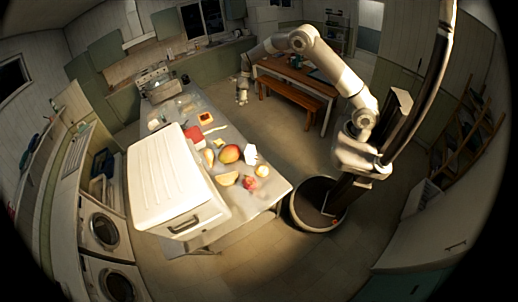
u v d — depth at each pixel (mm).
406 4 897
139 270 679
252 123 2447
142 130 1239
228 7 3261
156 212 346
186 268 838
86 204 697
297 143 2006
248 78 884
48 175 512
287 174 1664
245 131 2326
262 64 2448
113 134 2643
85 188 1139
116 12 1966
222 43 3551
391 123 399
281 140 2092
